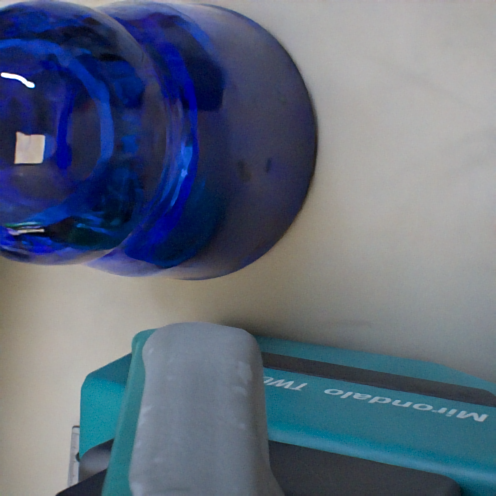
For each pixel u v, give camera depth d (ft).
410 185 0.842
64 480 1.051
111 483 0.219
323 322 0.891
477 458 0.554
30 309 1.055
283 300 0.909
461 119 0.817
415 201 0.841
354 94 0.860
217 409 0.252
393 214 0.851
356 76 0.858
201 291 0.951
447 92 0.821
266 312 0.918
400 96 0.840
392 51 0.840
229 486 0.216
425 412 0.649
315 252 0.890
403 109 0.840
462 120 0.816
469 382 0.744
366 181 0.861
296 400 0.664
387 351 0.864
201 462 0.223
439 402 0.677
